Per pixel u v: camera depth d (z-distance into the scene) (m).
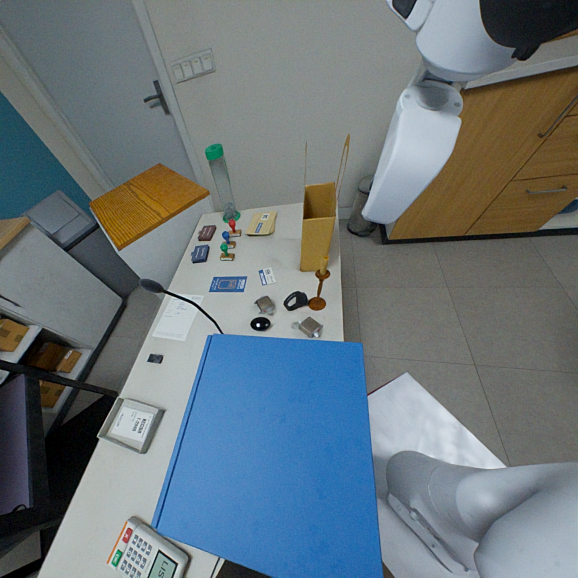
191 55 1.212
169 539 0.438
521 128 0.958
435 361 1.170
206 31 1.132
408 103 0.201
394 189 0.204
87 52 1.301
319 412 0.227
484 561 0.194
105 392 1.236
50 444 1.212
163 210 1.092
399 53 1.089
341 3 0.994
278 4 1.025
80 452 1.149
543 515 0.191
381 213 0.228
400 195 0.206
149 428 0.535
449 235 1.453
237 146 1.571
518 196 1.187
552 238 1.384
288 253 0.784
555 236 1.387
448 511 0.316
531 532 0.185
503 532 0.198
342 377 0.240
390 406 0.552
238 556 0.184
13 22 1.245
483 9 0.094
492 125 0.965
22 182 1.495
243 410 0.245
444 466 0.361
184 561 0.397
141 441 0.543
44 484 0.659
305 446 0.214
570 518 0.180
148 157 1.779
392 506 0.451
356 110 1.298
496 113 0.931
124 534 0.431
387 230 1.589
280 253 0.794
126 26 1.186
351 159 1.521
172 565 0.393
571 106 0.879
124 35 1.216
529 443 0.927
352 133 1.395
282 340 0.279
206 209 1.154
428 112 0.186
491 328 1.193
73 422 1.251
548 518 0.187
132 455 0.539
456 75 0.166
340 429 0.215
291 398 0.240
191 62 1.235
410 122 0.185
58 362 1.532
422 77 0.206
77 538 0.474
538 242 1.392
